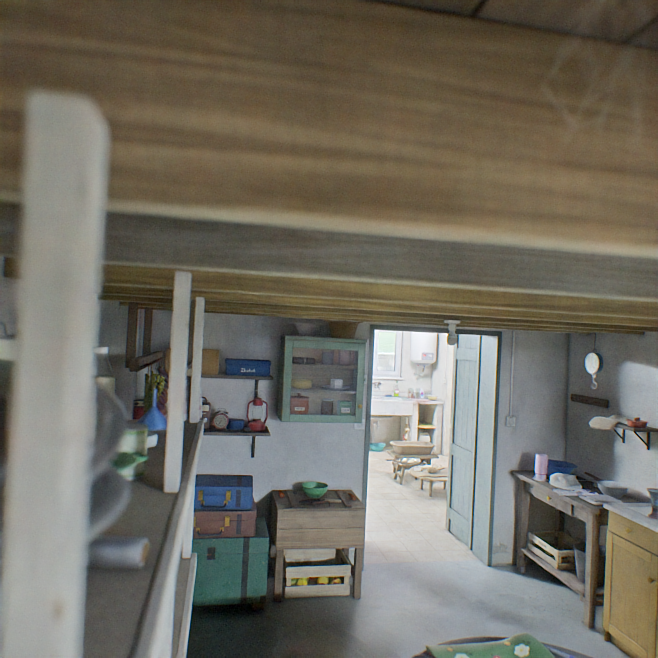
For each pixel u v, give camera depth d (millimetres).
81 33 533
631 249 666
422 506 6163
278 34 569
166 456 1130
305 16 575
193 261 1072
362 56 586
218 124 557
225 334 4201
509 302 1823
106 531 897
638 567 3249
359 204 585
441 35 603
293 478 4293
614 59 644
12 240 1011
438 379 9345
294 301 2271
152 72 546
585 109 636
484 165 612
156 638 599
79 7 533
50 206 283
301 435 4307
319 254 1119
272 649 3231
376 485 6947
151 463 1360
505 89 617
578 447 4559
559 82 630
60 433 284
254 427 4050
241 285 1657
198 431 1812
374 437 9428
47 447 282
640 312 1916
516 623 3673
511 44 619
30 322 281
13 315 1627
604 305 1890
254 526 3698
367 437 4395
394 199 592
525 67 622
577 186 634
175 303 1135
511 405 4634
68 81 531
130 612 647
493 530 4608
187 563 1932
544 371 4705
